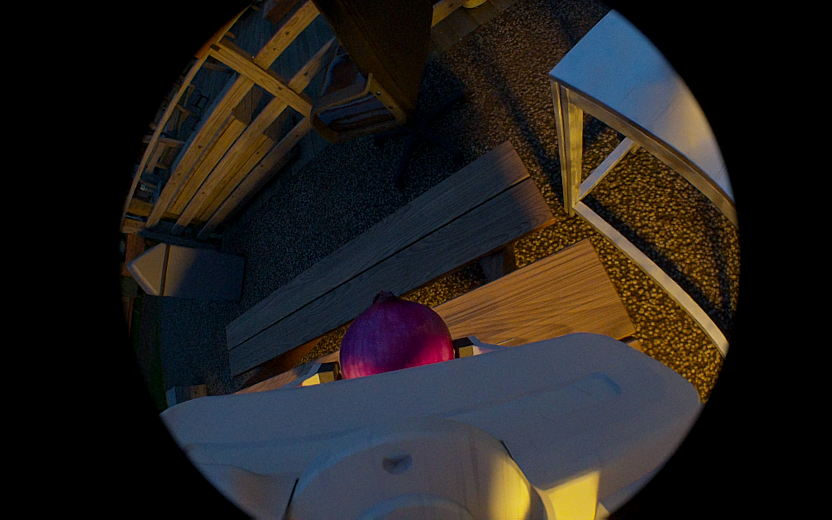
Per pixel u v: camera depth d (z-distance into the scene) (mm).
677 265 873
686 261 859
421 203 900
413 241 893
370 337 143
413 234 896
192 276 1813
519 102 1258
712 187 305
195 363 2480
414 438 55
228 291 2049
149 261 1551
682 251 870
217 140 1654
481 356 118
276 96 1440
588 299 366
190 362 2550
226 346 2185
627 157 1002
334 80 1088
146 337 3663
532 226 719
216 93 3561
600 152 1054
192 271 1815
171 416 83
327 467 53
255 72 1270
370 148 1685
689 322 826
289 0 2761
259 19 3462
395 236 930
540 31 1256
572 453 57
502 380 96
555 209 1112
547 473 54
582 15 1155
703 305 810
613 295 352
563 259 390
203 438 75
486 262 802
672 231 895
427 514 54
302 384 132
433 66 1553
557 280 390
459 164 1362
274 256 2001
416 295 1364
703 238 837
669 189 915
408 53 835
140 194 5764
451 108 1440
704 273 822
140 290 4160
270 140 1814
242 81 1306
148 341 3565
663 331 865
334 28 593
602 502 53
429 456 56
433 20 1367
